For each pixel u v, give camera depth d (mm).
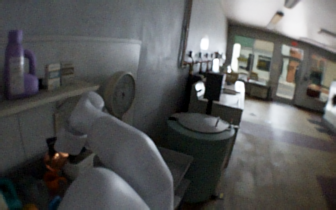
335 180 2150
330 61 6358
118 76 1084
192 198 1774
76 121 458
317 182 2186
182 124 1767
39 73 681
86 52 928
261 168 2658
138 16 1295
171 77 2243
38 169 719
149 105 1840
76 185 167
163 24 1713
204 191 1773
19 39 449
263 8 4113
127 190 189
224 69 6008
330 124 4834
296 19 3980
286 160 2907
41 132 747
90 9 856
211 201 1948
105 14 975
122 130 295
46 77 601
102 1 916
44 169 757
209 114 2297
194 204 1890
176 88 2513
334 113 4724
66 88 678
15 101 468
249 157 2980
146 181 279
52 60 733
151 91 1813
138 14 1287
